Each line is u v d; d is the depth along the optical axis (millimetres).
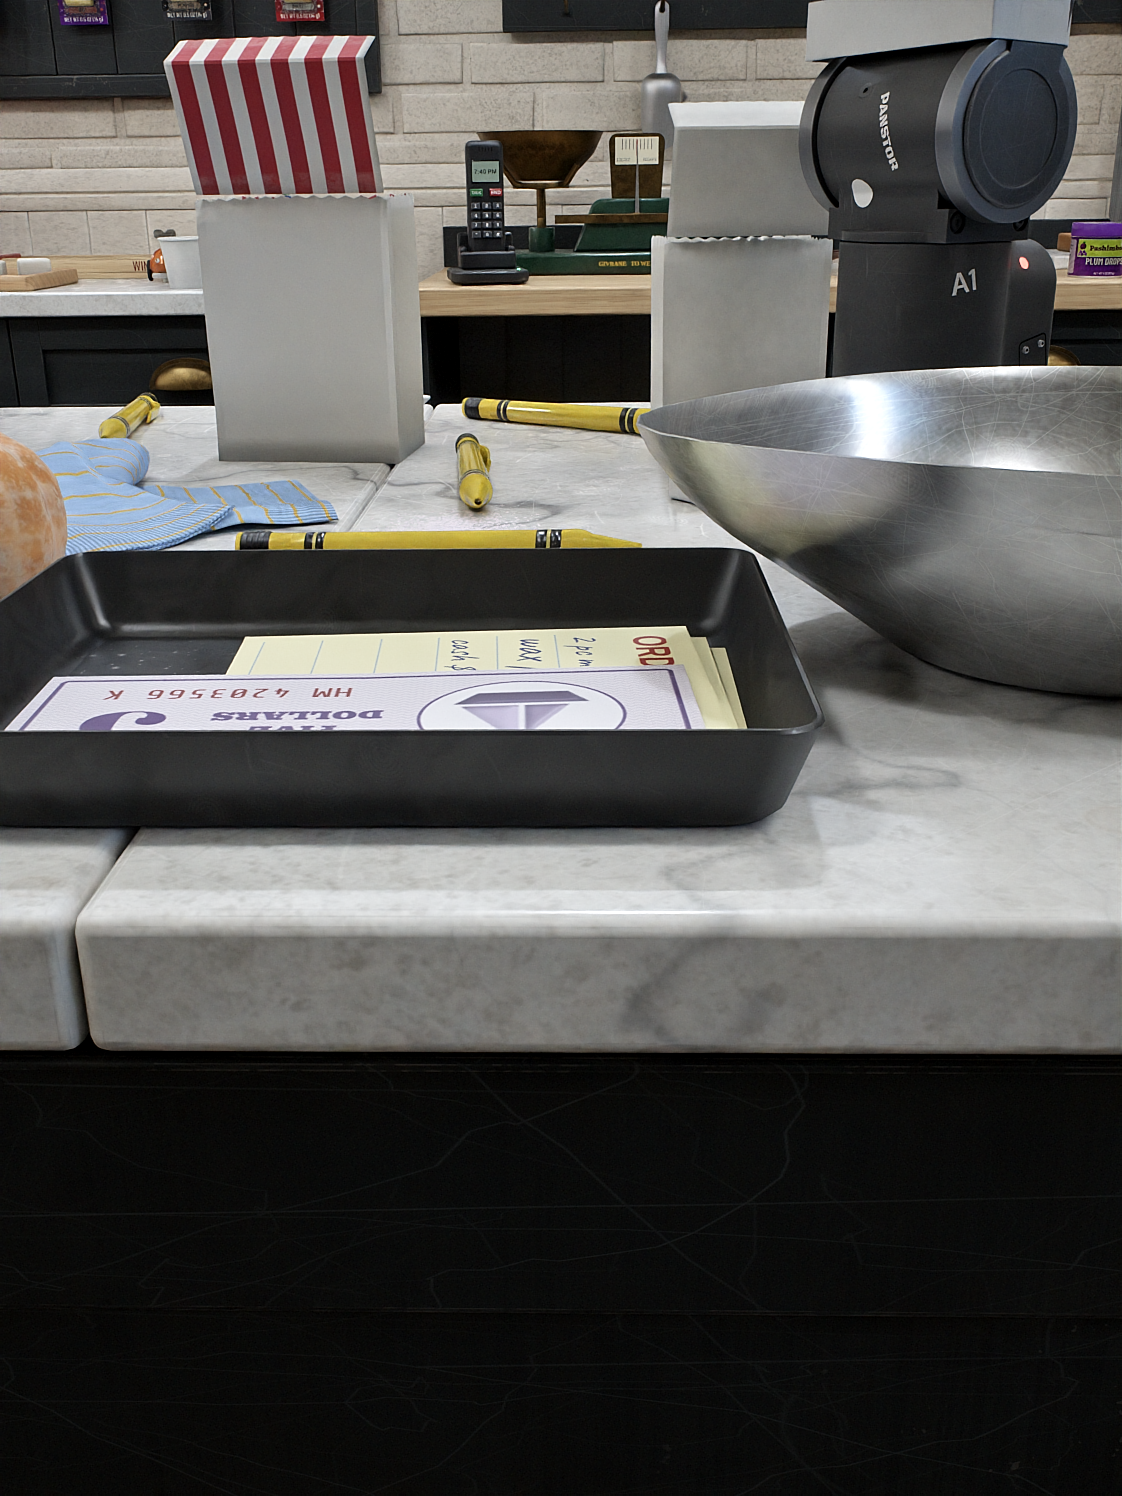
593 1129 311
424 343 1872
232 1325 352
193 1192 320
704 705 335
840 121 534
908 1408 356
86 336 1853
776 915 260
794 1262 323
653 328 684
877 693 370
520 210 2234
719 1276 325
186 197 2236
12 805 291
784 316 646
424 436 731
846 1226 319
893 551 334
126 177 2227
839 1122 309
